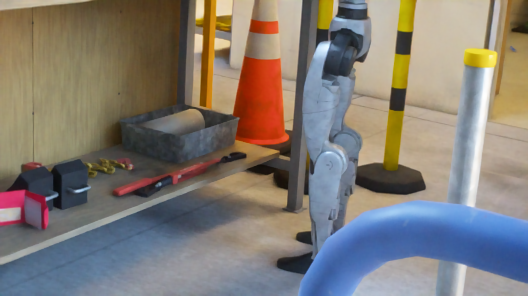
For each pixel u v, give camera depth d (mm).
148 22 3378
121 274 2760
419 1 4885
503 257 503
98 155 3183
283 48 5420
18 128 2962
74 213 2656
